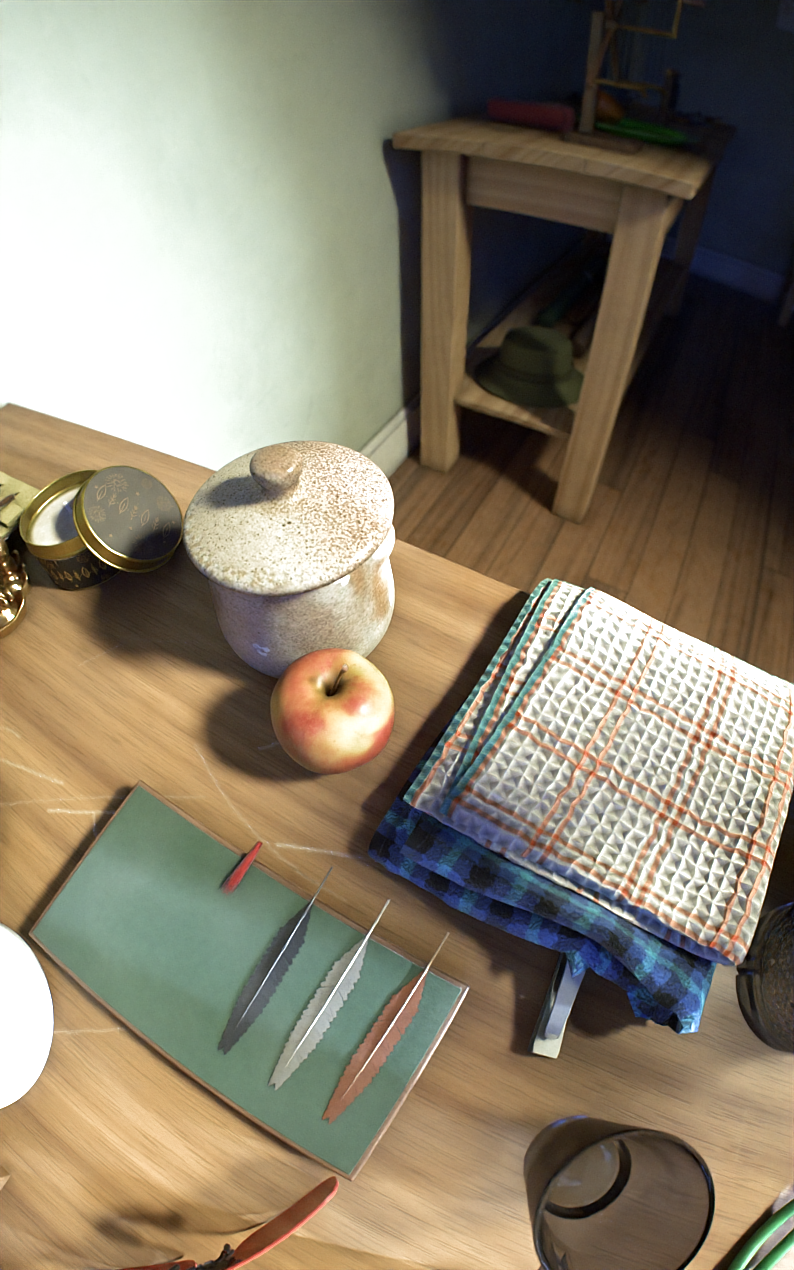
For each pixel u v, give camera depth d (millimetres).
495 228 1410
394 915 253
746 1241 152
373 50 675
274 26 514
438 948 228
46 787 290
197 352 762
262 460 241
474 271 1429
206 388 816
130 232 558
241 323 808
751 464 1542
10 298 478
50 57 341
